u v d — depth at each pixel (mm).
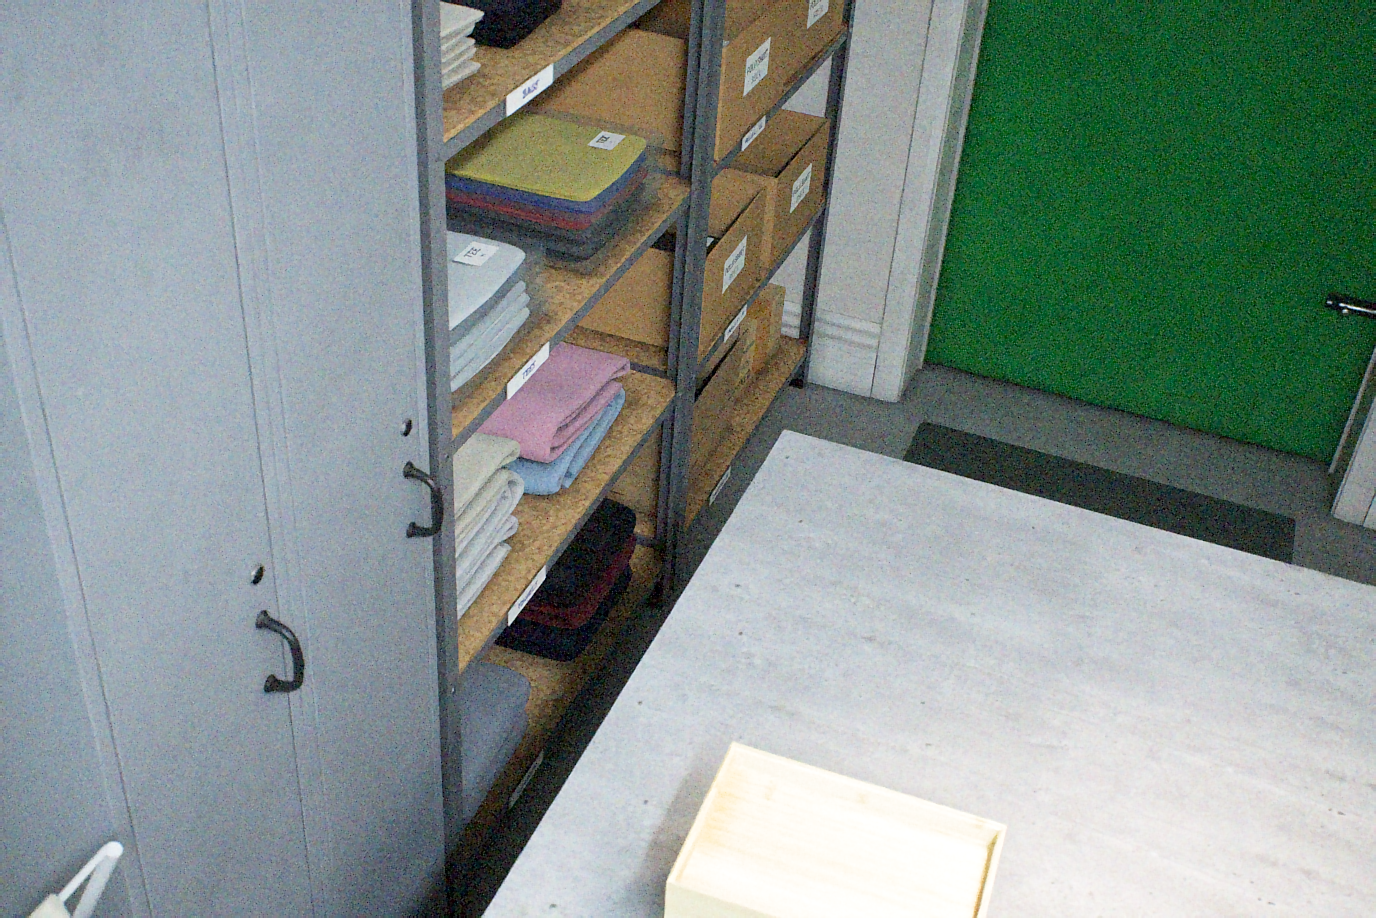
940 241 3699
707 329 2893
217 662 1511
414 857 2146
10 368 1132
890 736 1626
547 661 2752
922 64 3306
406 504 1822
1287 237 3419
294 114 1387
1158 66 3329
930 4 3232
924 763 1597
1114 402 3789
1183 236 3505
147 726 1424
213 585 1467
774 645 1731
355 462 1673
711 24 2449
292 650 1569
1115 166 3479
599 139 2392
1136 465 3611
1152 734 1655
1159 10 3267
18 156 1079
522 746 2578
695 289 2723
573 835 1487
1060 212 3584
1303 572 1909
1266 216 3412
